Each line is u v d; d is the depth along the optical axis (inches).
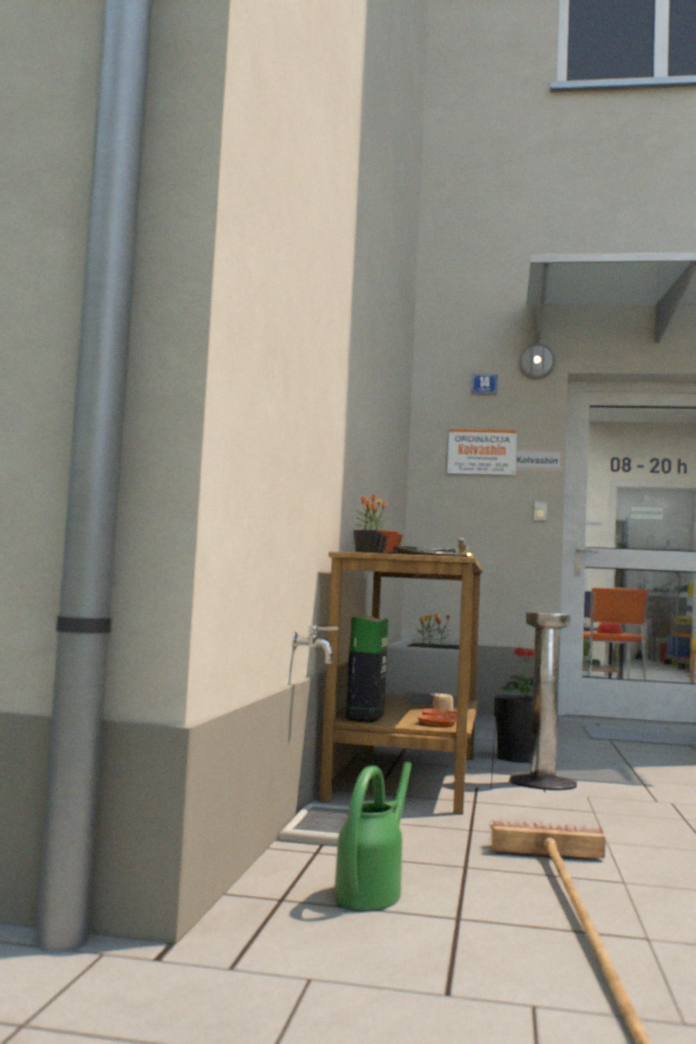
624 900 87.48
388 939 74.68
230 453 82.99
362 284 151.92
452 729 123.14
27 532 77.26
